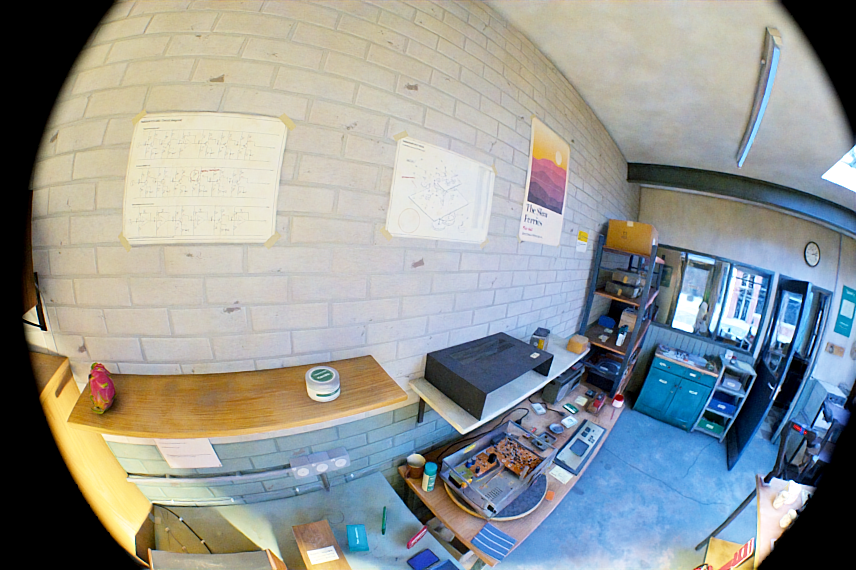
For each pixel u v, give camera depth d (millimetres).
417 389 831
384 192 685
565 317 1678
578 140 1362
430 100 696
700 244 2234
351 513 627
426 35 616
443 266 872
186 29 192
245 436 511
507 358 912
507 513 677
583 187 1492
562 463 966
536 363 887
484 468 891
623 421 2281
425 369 895
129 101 167
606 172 1766
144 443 260
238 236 459
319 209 579
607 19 592
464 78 749
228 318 471
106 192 191
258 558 245
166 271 348
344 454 709
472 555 840
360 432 785
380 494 750
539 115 1056
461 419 699
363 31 497
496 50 806
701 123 964
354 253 666
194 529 244
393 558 473
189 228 372
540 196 1158
